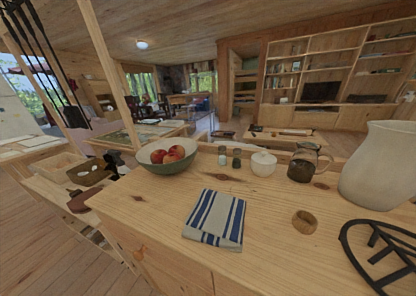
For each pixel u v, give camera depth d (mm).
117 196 417
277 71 2992
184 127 1484
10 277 897
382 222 275
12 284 862
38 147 1032
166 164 401
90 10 463
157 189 435
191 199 387
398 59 2345
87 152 2396
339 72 2706
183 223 320
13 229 1228
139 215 348
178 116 3271
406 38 2138
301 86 3051
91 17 468
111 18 2011
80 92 3692
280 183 424
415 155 243
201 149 715
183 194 407
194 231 289
